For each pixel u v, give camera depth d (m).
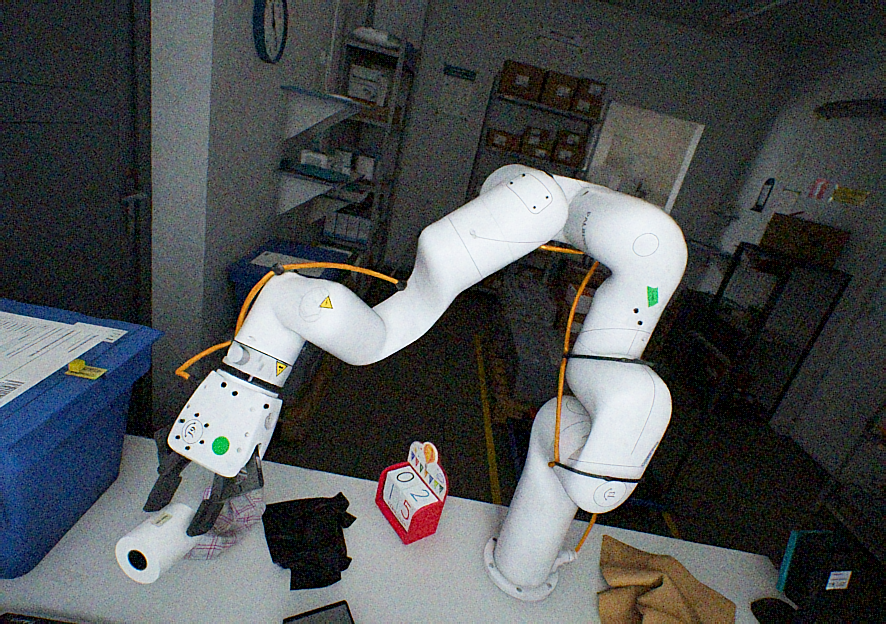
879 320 3.001
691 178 4.689
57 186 1.305
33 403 0.528
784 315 3.694
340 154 3.346
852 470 2.964
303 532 0.747
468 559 0.780
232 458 0.528
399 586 0.707
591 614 0.739
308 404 2.267
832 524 2.608
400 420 2.570
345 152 3.340
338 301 0.515
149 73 1.556
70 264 1.417
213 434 0.536
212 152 1.690
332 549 0.695
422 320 0.599
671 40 4.248
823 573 0.719
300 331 0.527
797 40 3.869
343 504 0.793
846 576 0.732
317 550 0.691
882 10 2.989
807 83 3.990
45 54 1.179
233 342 0.561
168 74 1.568
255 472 0.536
